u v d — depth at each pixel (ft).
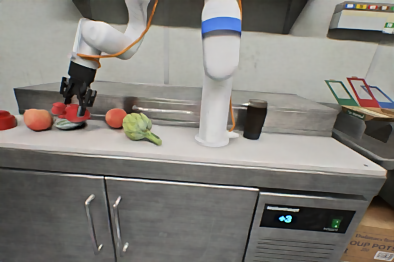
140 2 1.655
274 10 3.349
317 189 1.906
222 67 1.582
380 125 2.377
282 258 2.359
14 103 4.237
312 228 2.152
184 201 2.058
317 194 2.040
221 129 2.070
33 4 3.481
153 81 3.915
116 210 1.973
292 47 3.559
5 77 4.022
